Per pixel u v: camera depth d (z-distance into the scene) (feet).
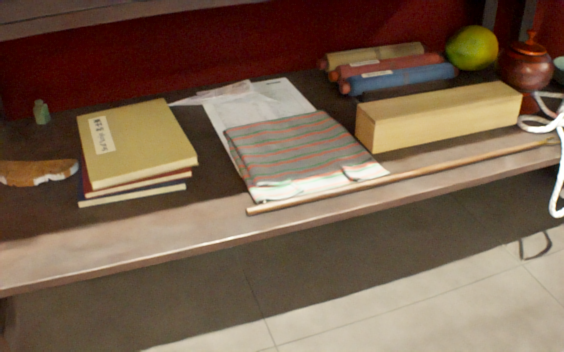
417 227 4.029
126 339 3.146
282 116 3.529
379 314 3.299
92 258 2.366
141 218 2.620
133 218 2.620
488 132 3.313
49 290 3.492
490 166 2.970
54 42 3.555
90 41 3.648
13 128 3.492
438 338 3.110
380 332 3.173
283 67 4.314
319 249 3.845
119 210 2.678
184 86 4.105
